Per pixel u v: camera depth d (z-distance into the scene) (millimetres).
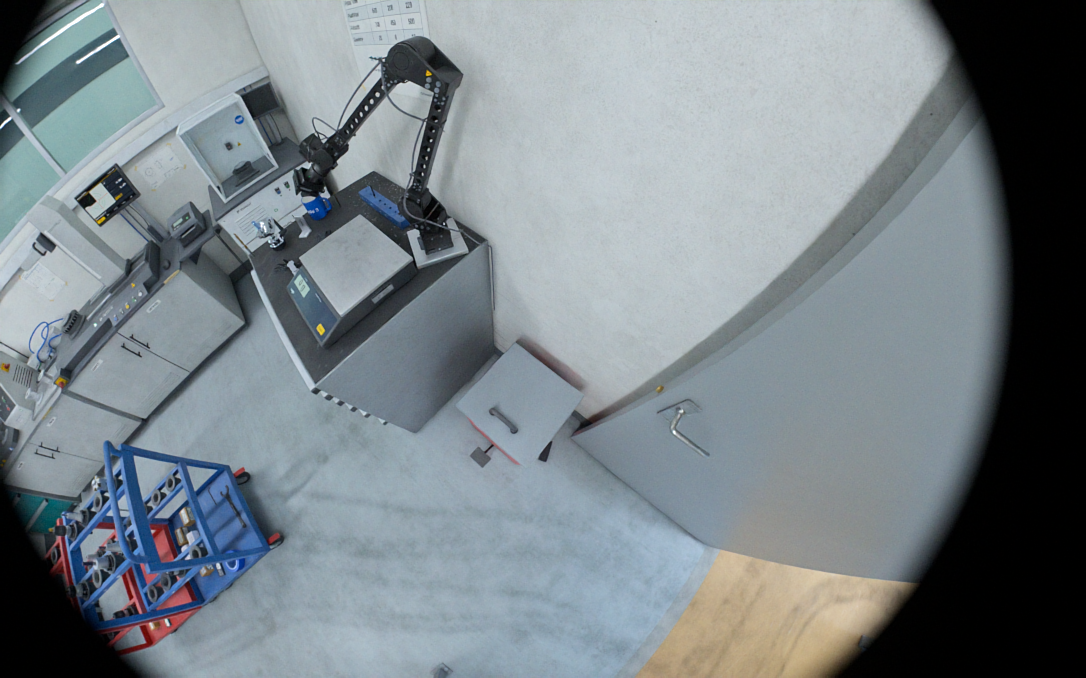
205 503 986
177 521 884
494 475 1320
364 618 859
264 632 714
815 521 344
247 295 2063
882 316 161
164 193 1334
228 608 748
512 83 473
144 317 1121
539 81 434
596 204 534
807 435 304
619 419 826
